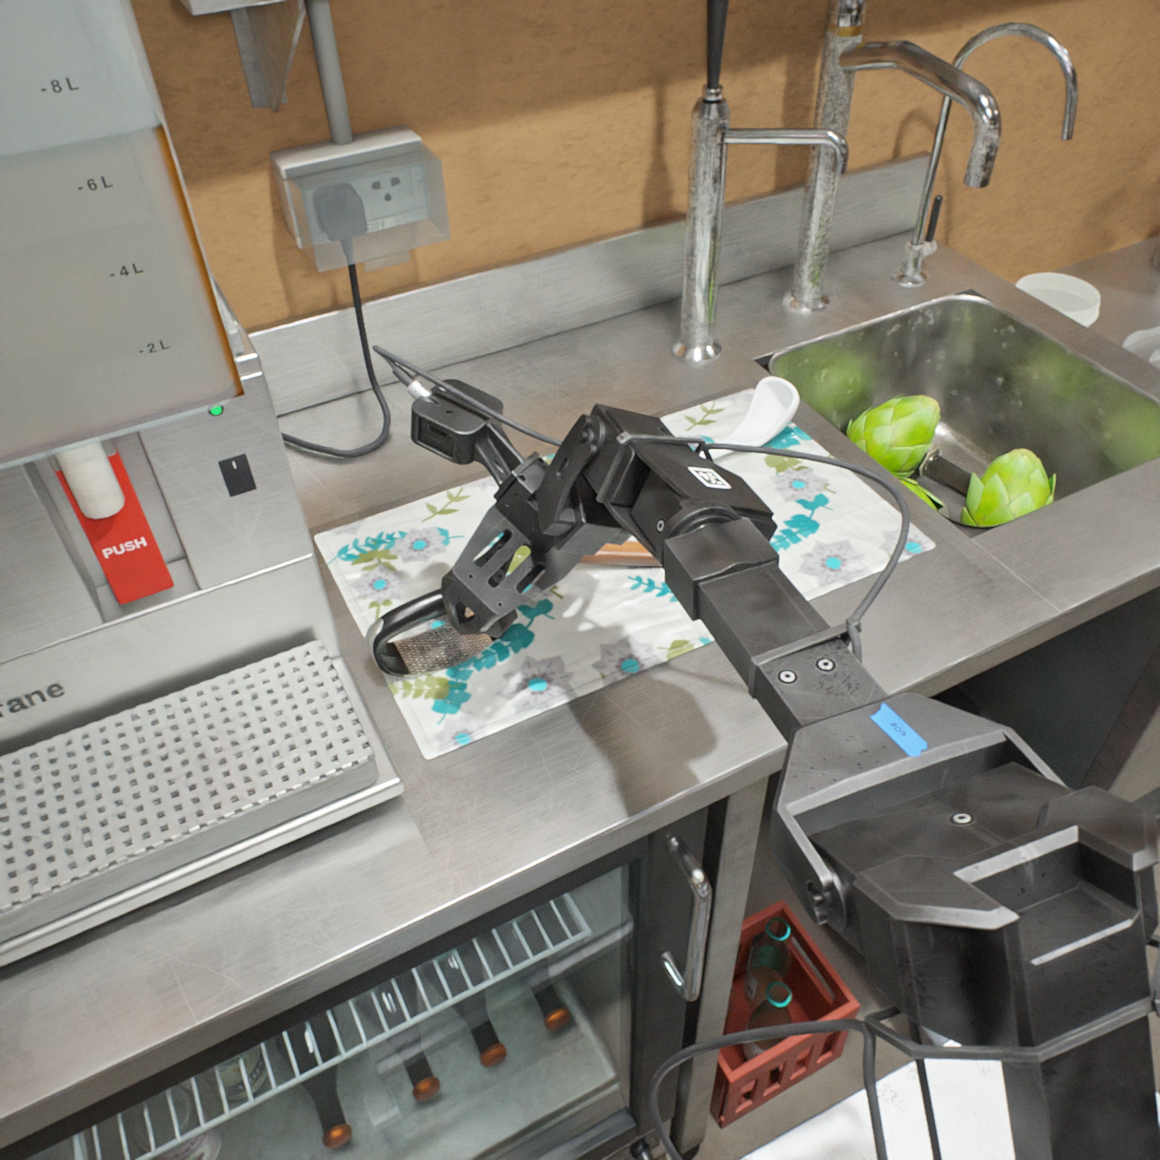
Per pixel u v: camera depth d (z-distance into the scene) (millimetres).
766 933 1456
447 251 963
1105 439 1018
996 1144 610
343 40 807
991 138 805
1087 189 1346
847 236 1172
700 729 692
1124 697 1220
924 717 394
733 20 955
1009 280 1387
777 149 1070
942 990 312
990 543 819
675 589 497
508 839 635
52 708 622
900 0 1028
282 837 611
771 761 686
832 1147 610
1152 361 1217
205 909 605
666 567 501
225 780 599
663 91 966
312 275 915
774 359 1025
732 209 1071
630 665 731
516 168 944
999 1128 616
